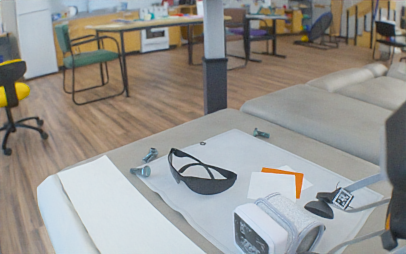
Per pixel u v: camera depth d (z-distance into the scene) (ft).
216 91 3.425
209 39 3.185
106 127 7.175
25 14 12.124
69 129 7.155
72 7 14.807
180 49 18.604
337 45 20.430
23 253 3.174
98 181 1.609
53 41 13.624
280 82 10.427
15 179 4.915
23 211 4.032
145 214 1.343
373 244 1.004
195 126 2.320
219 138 2.081
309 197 1.386
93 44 15.481
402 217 0.527
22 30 12.313
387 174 0.411
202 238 1.187
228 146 1.962
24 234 3.533
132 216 1.329
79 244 1.136
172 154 1.725
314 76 11.275
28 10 12.145
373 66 4.613
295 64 13.495
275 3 26.559
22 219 3.844
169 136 2.170
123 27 8.335
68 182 1.595
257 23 25.796
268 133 2.040
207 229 1.235
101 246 1.135
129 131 6.892
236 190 1.490
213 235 1.197
